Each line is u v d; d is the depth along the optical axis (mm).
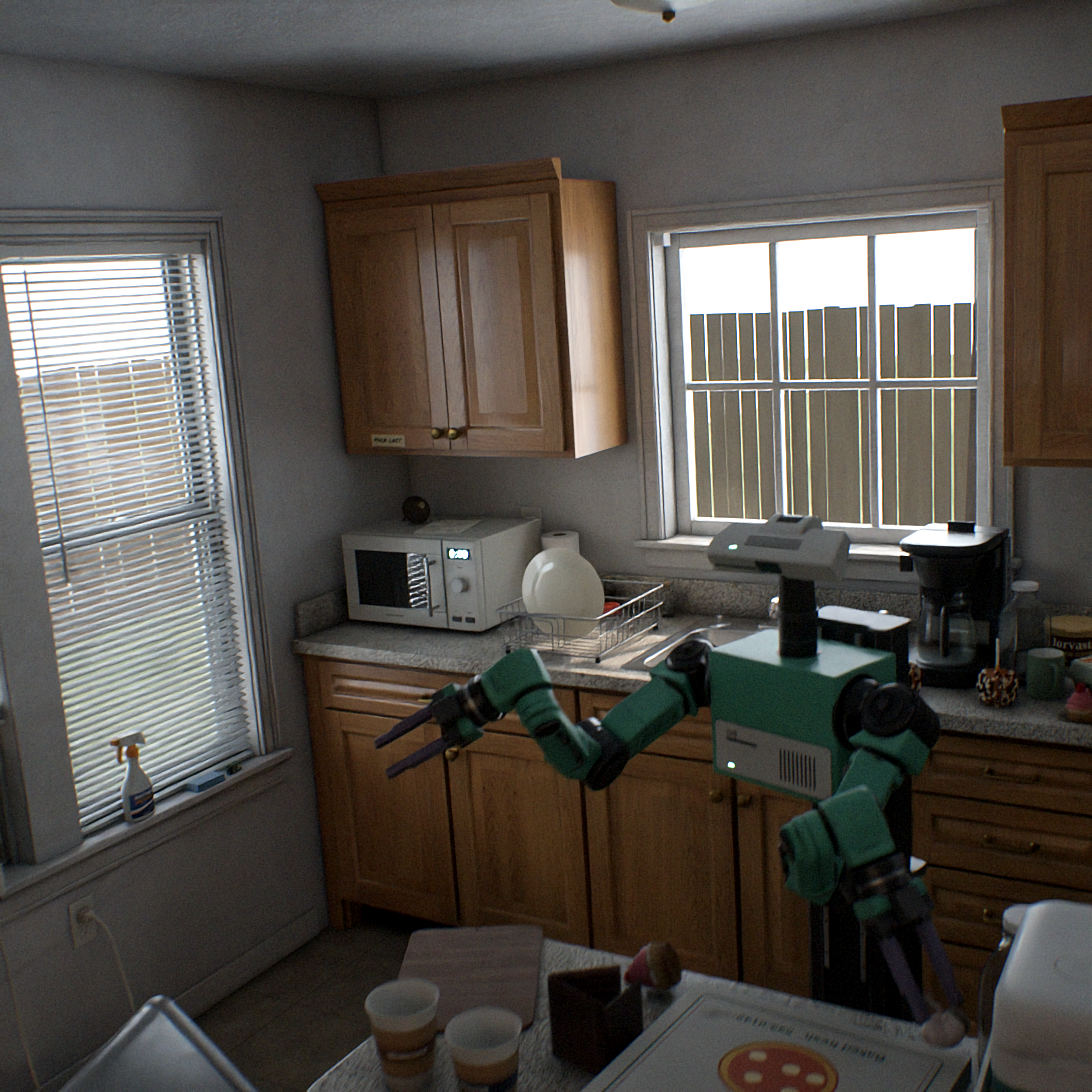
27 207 3014
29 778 3082
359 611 3936
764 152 3477
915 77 3250
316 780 3944
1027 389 2950
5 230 2954
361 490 4078
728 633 3635
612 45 3344
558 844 3520
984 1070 1307
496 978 1894
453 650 3609
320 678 3853
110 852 3292
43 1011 3161
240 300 3600
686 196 3611
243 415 3601
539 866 3560
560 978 1703
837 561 1955
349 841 3898
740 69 3465
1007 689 2869
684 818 3299
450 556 3724
